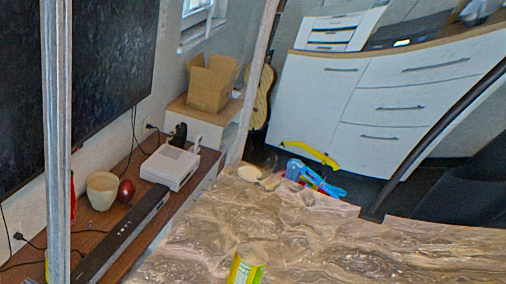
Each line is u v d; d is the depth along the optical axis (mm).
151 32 1803
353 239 1107
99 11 1423
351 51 2763
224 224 1161
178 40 2259
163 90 2314
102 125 1718
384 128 2807
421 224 1145
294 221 1170
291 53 2928
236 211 1207
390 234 1119
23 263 1554
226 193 1279
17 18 1115
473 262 1025
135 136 2204
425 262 1030
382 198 1139
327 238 1111
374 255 1055
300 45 2891
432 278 988
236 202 1242
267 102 3292
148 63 1882
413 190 2921
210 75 2217
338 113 2909
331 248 1079
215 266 1033
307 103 3008
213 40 2762
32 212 1624
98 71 1551
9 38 1117
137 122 2166
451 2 2842
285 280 991
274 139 3300
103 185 1862
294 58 2934
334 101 2893
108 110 1717
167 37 2126
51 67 490
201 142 2373
